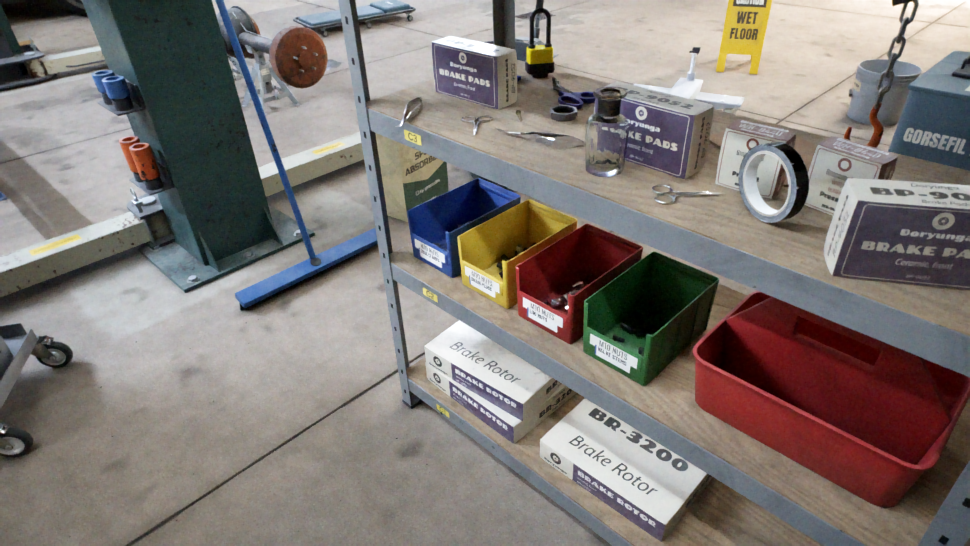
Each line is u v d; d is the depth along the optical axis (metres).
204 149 2.224
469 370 1.569
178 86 2.083
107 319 2.169
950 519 0.783
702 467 1.057
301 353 2.003
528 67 1.401
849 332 0.966
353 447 1.689
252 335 2.081
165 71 2.038
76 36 5.314
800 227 0.866
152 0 1.938
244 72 2.028
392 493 1.568
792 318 1.023
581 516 1.402
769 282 0.816
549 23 1.366
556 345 1.252
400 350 1.680
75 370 1.963
